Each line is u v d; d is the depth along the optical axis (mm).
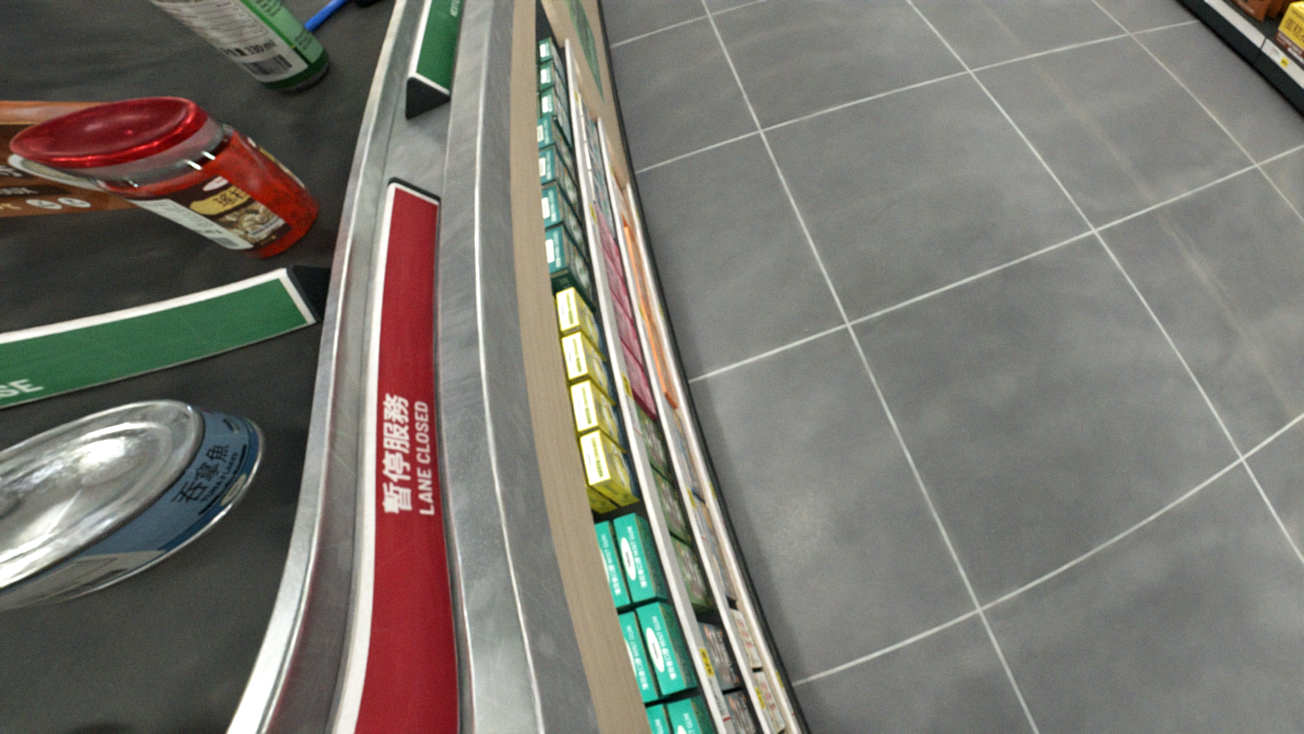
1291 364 1193
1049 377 1224
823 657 952
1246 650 891
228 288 324
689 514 718
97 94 512
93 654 251
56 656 252
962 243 1414
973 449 1152
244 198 349
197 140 324
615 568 493
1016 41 1825
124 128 318
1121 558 1011
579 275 648
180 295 367
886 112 1660
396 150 436
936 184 1513
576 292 612
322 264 376
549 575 273
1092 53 1792
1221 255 1364
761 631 822
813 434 1184
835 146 1597
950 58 1782
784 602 1009
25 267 387
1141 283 1333
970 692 903
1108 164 1533
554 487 340
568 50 946
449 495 259
